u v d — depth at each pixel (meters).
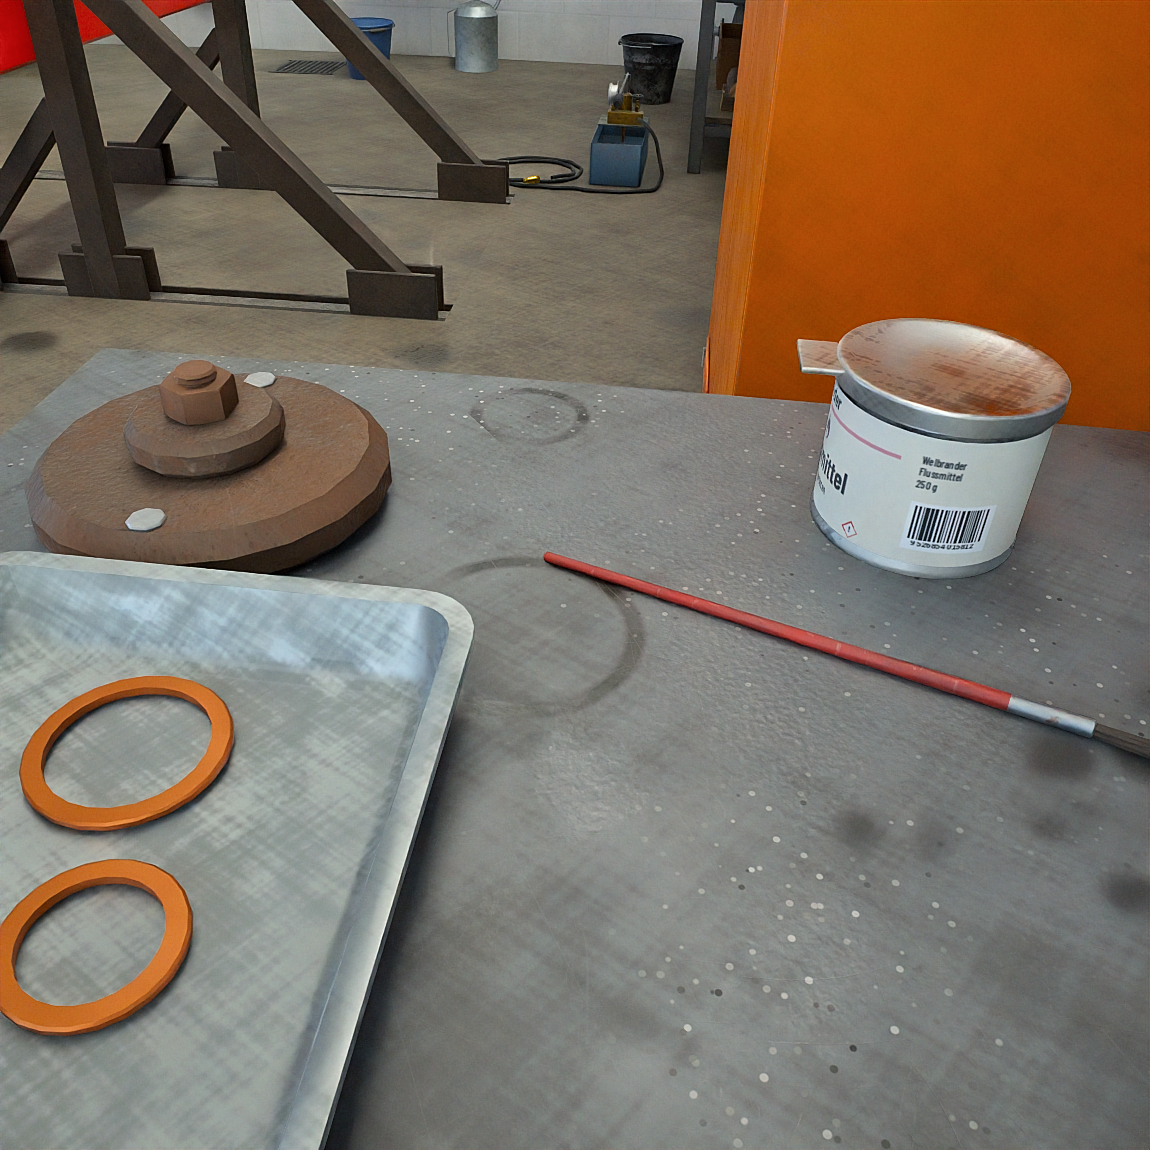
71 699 0.312
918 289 1.053
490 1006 0.238
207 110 2.426
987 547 0.375
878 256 1.037
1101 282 1.024
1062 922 0.260
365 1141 0.212
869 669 0.337
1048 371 0.369
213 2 3.225
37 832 0.271
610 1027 0.235
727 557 0.386
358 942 0.217
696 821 0.284
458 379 0.500
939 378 0.362
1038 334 1.065
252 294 2.813
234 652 0.325
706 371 1.896
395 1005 0.237
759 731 0.313
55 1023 0.223
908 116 0.954
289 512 0.358
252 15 5.635
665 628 0.352
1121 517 0.417
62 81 2.411
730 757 0.304
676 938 0.254
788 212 1.022
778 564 0.384
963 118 0.949
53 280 2.856
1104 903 0.265
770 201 1.017
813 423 0.474
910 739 0.312
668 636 0.348
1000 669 0.339
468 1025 0.234
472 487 0.421
